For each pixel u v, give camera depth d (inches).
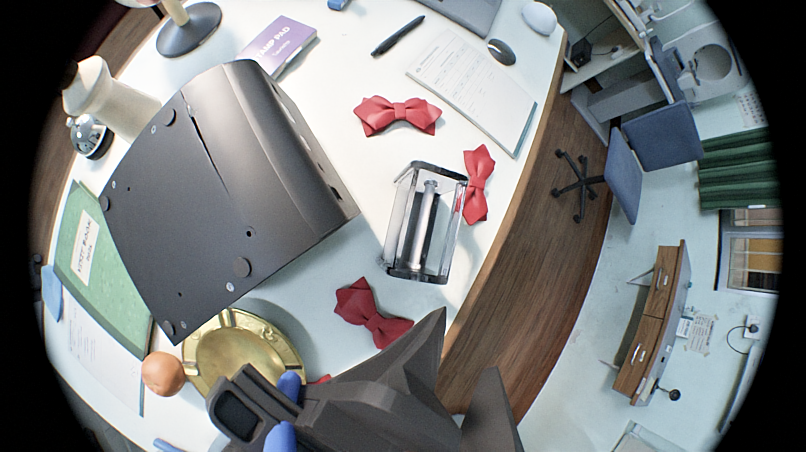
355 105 10.17
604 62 38.39
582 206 51.20
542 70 13.89
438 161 11.34
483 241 12.07
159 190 3.80
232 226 4.25
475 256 11.94
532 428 41.74
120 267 6.22
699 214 27.51
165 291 4.15
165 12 23.69
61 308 4.35
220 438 7.41
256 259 4.43
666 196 37.53
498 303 47.33
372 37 10.30
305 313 9.63
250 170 4.28
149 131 3.50
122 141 6.44
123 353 6.26
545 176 51.35
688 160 27.38
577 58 45.56
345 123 10.06
